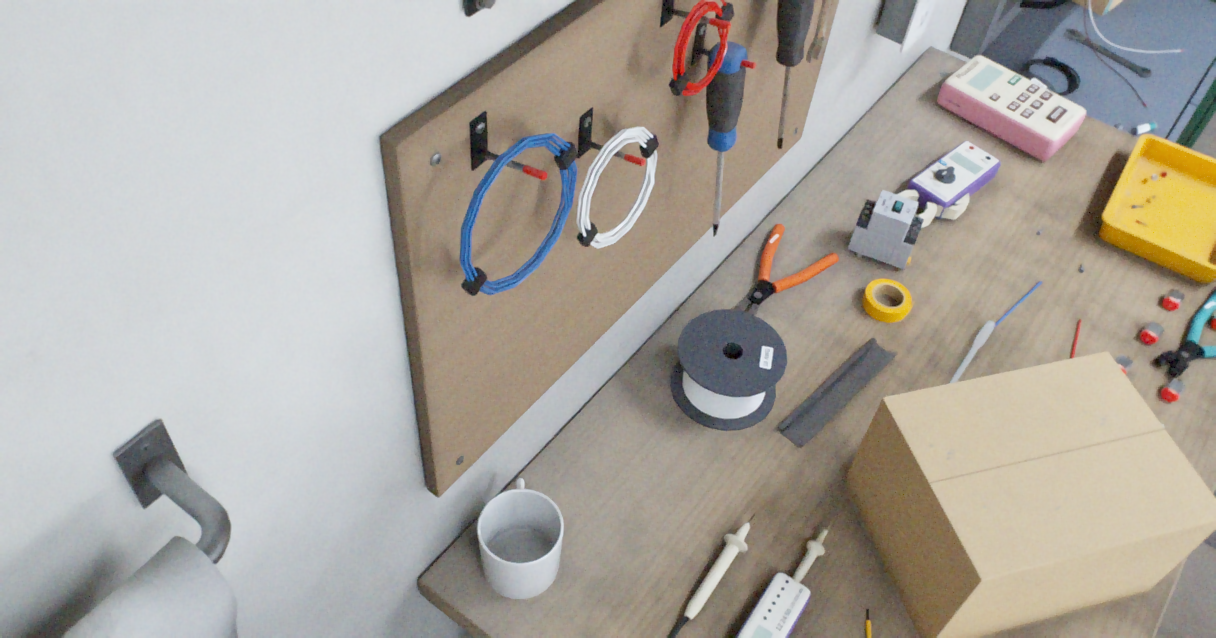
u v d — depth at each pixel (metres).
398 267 0.702
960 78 1.547
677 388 1.197
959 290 1.333
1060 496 0.955
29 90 0.418
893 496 1.027
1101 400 1.030
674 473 1.128
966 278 1.348
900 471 1.004
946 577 0.953
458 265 0.742
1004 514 0.938
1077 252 1.393
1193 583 2.045
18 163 0.431
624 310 1.079
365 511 0.864
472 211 0.651
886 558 1.066
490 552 0.966
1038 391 1.032
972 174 1.429
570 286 0.929
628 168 0.901
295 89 0.542
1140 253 1.386
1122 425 1.012
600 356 1.146
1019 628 1.039
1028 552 0.915
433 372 0.796
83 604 0.617
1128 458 0.987
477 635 1.020
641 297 1.157
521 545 1.055
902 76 1.621
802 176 1.454
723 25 0.777
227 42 0.489
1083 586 0.995
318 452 0.751
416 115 0.628
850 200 1.429
